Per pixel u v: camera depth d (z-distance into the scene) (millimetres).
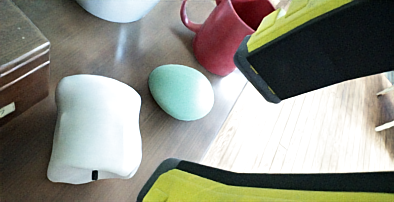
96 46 295
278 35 69
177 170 54
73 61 274
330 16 56
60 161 179
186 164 54
